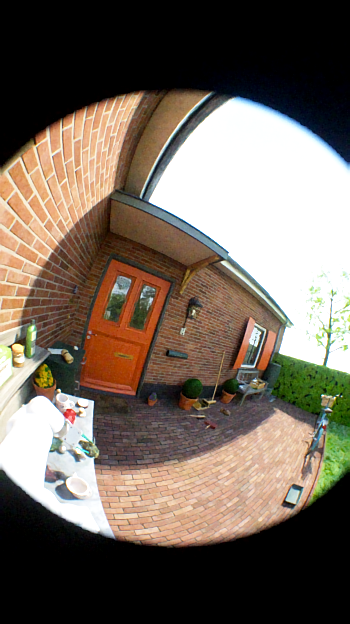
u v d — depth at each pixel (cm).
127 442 110.3
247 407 278.1
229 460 102.3
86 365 184.0
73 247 83.2
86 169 30.6
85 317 172.7
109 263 182.3
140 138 35.2
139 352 226.3
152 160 64.0
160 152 53.7
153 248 202.3
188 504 33.4
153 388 234.5
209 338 278.3
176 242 166.8
